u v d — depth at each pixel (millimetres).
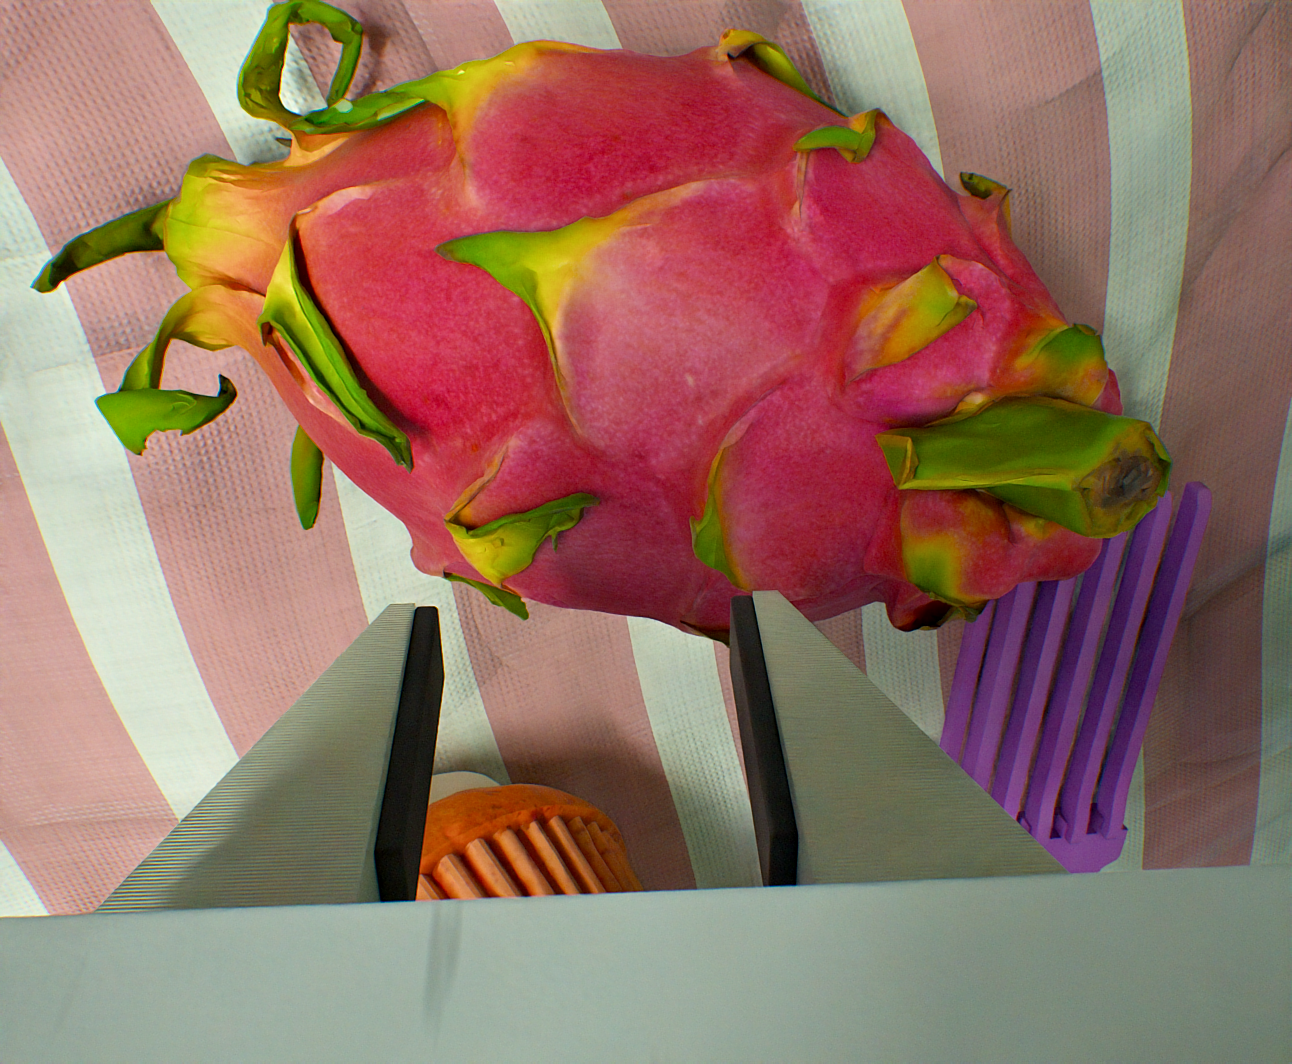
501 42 212
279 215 187
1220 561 295
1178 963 57
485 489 166
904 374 152
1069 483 140
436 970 58
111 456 228
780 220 157
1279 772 331
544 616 262
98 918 60
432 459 172
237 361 226
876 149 164
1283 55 244
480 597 257
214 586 244
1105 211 250
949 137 237
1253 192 255
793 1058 54
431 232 165
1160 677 295
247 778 109
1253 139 250
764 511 158
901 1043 54
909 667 289
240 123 209
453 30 210
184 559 240
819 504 158
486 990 57
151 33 200
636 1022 55
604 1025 55
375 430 169
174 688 251
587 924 60
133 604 241
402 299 166
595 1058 54
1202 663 308
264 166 199
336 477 239
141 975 58
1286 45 243
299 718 115
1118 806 310
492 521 166
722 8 218
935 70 231
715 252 155
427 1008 56
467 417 166
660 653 273
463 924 60
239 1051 54
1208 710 316
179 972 58
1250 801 334
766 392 154
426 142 172
